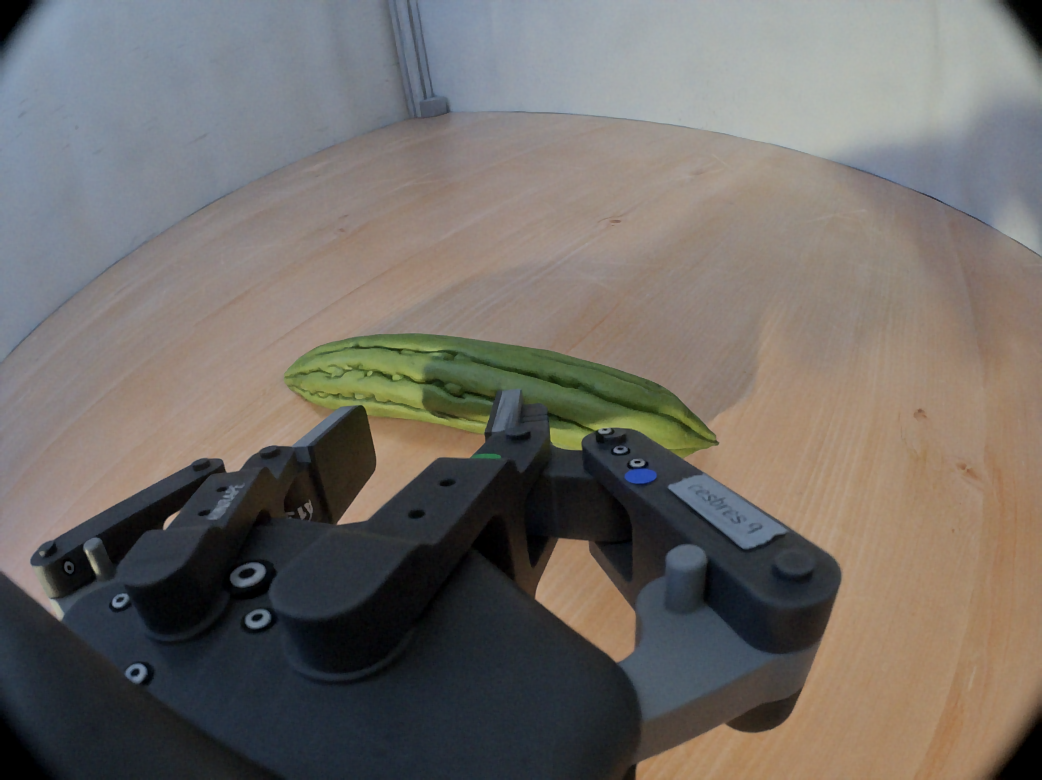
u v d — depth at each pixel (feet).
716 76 1.632
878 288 0.789
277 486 0.275
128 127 1.508
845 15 1.050
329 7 2.022
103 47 1.123
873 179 1.352
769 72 1.457
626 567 0.260
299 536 0.213
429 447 0.619
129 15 1.135
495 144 1.833
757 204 1.132
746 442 0.560
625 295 0.838
